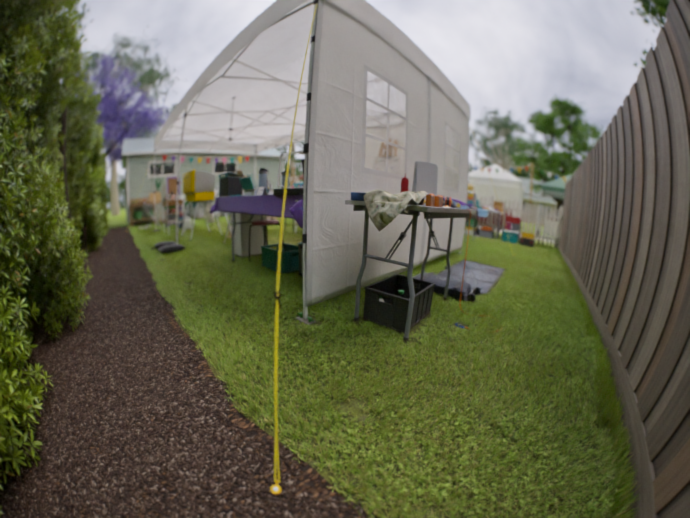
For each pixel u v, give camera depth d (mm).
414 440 717
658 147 480
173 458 559
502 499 450
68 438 440
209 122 5127
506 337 1365
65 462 352
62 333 1003
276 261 2504
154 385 855
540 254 4219
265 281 2200
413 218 1197
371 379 1062
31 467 241
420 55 1855
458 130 2826
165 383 884
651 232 633
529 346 1234
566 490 386
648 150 578
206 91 2950
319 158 1355
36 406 402
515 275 2721
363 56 1382
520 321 1558
